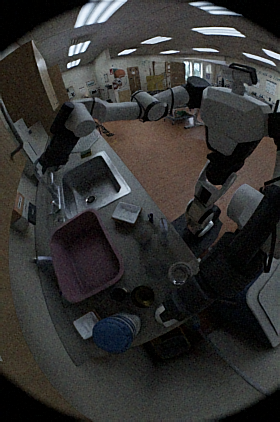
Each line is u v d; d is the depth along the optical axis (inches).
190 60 181.46
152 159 88.64
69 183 37.72
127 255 21.09
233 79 8.91
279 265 14.99
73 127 10.36
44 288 14.90
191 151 90.86
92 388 5.61
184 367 19.40
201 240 49.84
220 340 24.29
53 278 18.75
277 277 14.05
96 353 12.20
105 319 10.21
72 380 5.08
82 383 5.59
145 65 173.87
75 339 12.75
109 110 12.25
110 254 21.27
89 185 40.21
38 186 28.14
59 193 30.35
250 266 5.12
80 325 14.12
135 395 8.13
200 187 29.06
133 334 10.20
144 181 78.01
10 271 10.24
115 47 77.35
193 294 6.67
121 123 134.24
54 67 24.02
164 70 197.44
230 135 14.30
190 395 6.99
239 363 10.33
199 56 124.66
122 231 23.43
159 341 34.35
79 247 22.31
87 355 11.60
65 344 10.19
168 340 28.99
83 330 13.65
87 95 178.02
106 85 141.18
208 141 19.42
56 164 15.06
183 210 65.37
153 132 111.74
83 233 23.40
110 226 24.17
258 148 93.56
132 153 95.09
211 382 8.90
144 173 81.69
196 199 32.90
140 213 23.31
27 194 22.48
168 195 70.99
